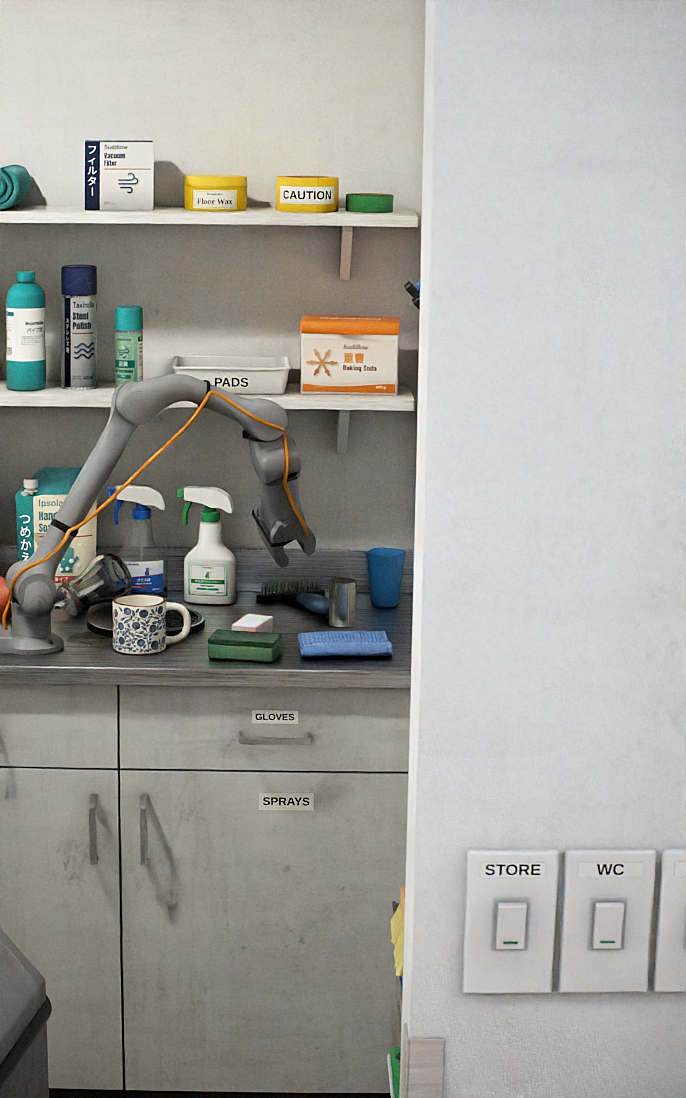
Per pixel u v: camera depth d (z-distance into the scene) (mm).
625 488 1574
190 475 3953
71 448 3940
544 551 1582
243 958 3570
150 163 3700
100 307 3891
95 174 3693
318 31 3802
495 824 1622
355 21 3800
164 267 3879
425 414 1565
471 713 1605
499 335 1550
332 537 3980
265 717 3489
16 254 3869
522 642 1595
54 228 3862
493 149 1525
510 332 1550
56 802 3512
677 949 1637
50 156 3837
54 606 3761
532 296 1545
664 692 1604
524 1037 1657
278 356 3892
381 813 3525
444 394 1558
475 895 1625
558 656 1597
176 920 3555
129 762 3501
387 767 3509
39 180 3844
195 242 3871
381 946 3570
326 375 3767
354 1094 3688
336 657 3533
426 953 1641
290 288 3890
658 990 1644
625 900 1628
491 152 1525
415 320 3905
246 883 3544
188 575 3867
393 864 3542
